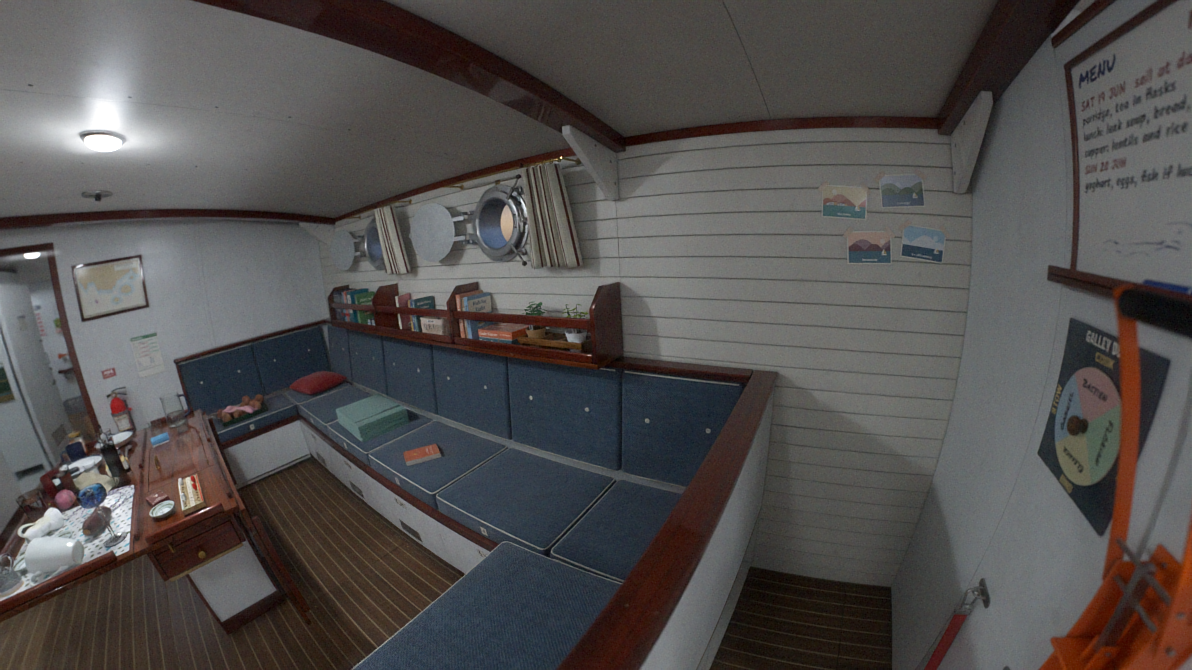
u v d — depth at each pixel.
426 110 1.078
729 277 1.327
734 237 1.289
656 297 1.480
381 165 1.572
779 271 1.239
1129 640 0.160
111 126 0.538
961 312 0.963
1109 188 0.294
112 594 0.791
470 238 1.831
